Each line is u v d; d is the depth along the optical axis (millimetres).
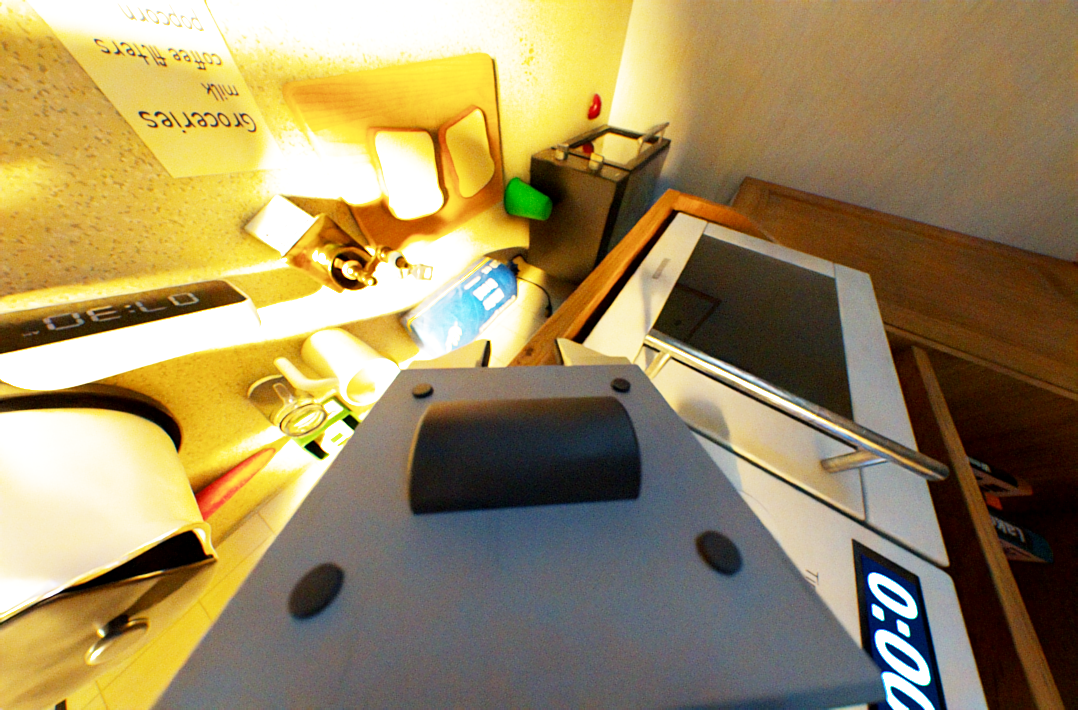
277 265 325
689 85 712
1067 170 514
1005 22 459
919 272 500
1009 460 412
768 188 715
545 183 620
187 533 257
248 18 227
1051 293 488
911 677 119
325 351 380
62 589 158
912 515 161
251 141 261
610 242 715
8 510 170
